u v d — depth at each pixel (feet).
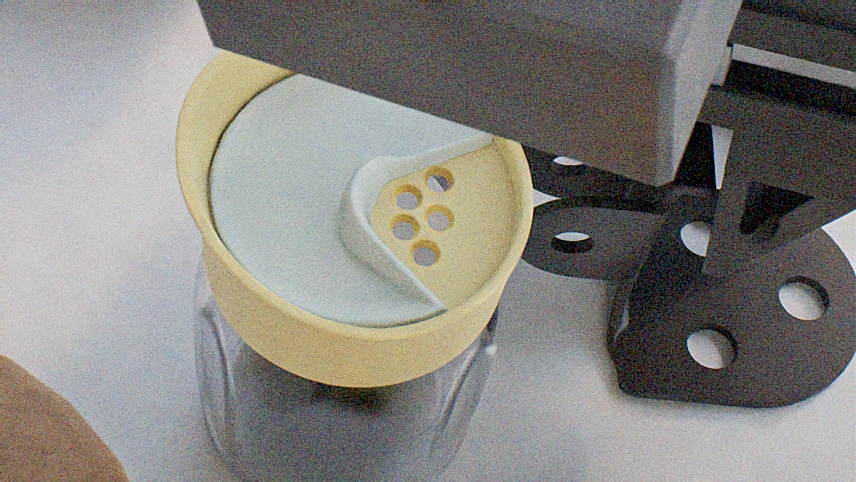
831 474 1.285
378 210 1.063
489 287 1.019
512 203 1.066
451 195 1.069
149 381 1.326
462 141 1.079
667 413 1.312
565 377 1.328
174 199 1.416
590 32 0.682
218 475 1.284
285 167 1.074
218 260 1.008
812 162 1.089
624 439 1.300
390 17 0.732
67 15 1.519
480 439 1.300
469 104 0.765
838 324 1.341
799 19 1.066
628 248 1.247
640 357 1.325
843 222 1.405
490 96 0.750
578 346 1.343
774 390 1.310
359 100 1.103
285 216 1.055
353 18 0.747
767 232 1.181
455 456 1.293
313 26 0.769
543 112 0.742
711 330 1.351
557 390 1.322
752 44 1.078
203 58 1.494
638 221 1.216
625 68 0.684
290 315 0.994
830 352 1.327
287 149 1.082
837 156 1.082
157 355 1.338
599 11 0.686
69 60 1.492
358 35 0.758
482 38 0.713
